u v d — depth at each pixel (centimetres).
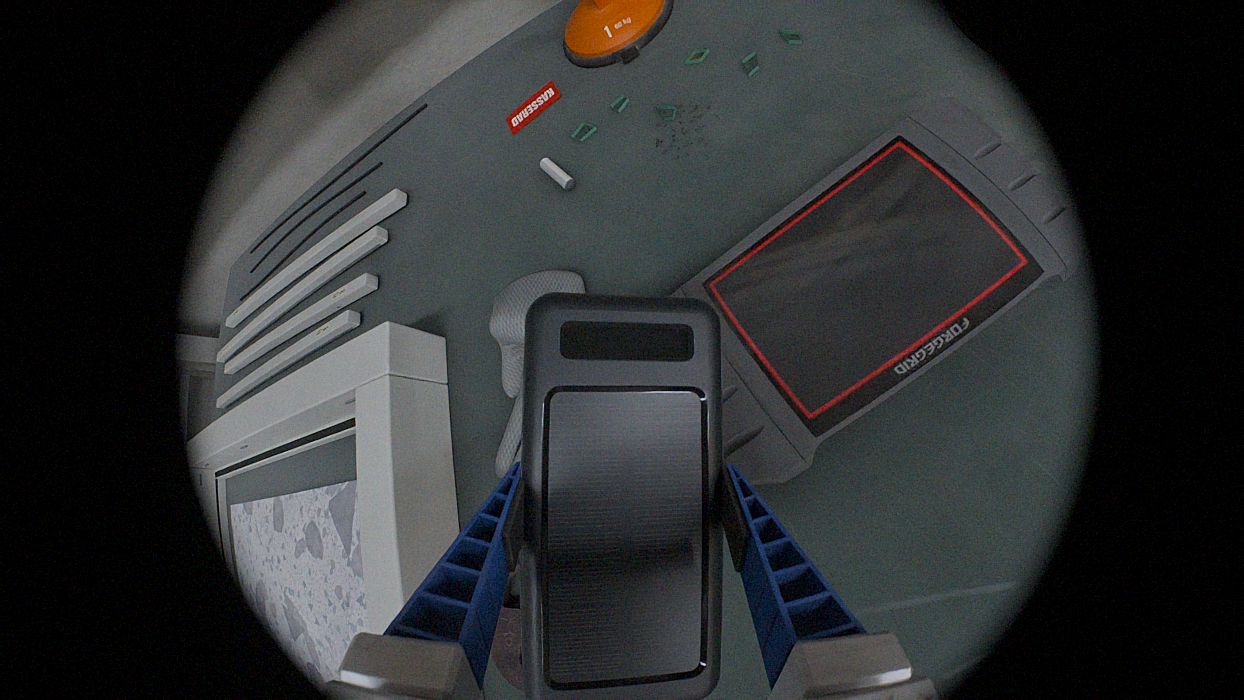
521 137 37.3
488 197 37.3
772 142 26.9
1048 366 18.1
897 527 19.7
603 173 32.2
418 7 38.3
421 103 46.8
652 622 13.1
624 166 31.5
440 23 40.8
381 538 26.1
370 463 27.9
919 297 18.3
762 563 10.3
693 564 13.5
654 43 33.2
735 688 21.0
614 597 13.0
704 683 13.0
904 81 23.9
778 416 19.7
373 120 50.6
